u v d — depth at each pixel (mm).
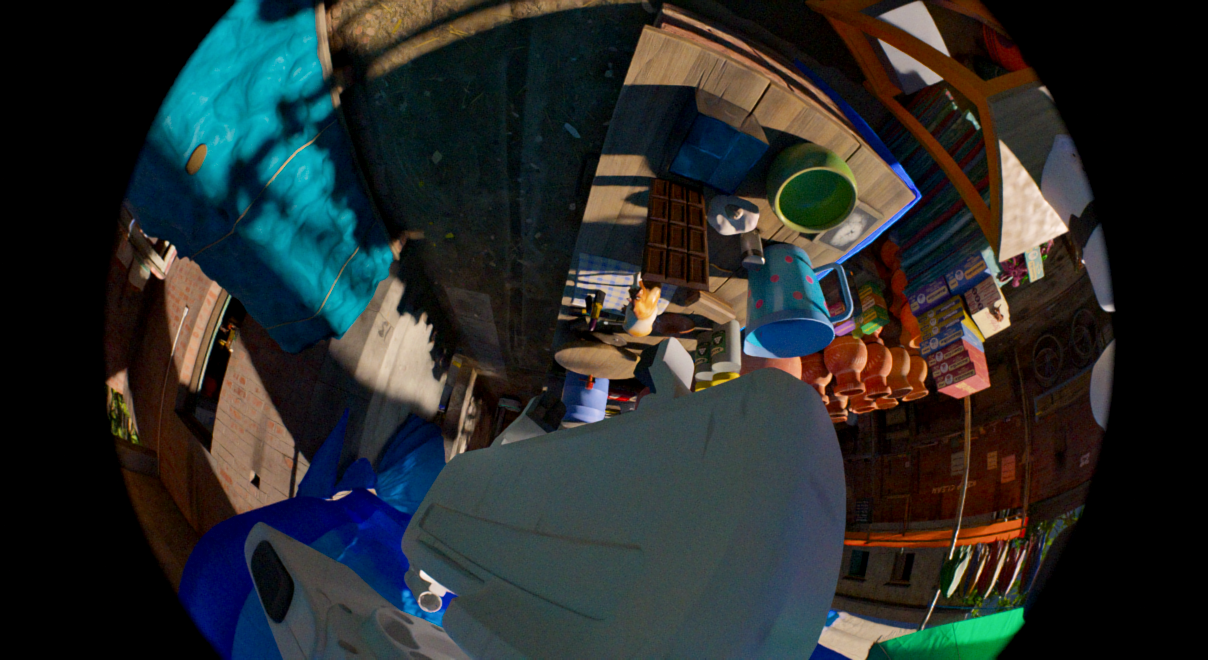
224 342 2608
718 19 553
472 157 1201
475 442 5973
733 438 50
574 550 57
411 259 1907
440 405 4073
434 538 97
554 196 1406
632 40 682
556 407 175
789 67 429
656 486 55
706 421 59
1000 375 1755
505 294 2378
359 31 485
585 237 515
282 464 1115
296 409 1282
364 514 1220
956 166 309
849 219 346
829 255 436
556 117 1003
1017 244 185
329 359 1446
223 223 419
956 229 440
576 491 69
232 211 433
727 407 58
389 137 1047
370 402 1715
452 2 503
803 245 433
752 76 221
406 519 1458
